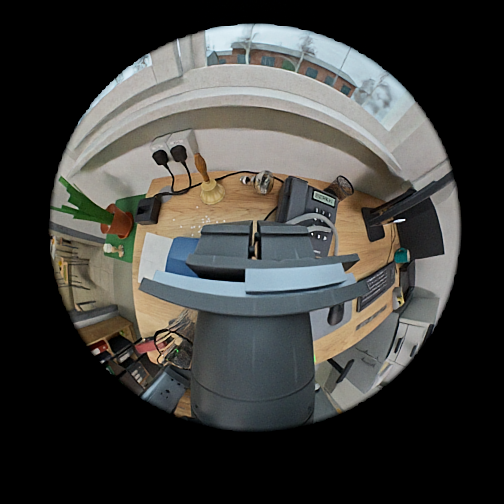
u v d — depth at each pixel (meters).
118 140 0.133
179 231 0.295
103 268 0.674
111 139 0.082
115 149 0.152
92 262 0.621
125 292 0.691
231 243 0.051
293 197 0.253
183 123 0.188
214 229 0.054
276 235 0.054
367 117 0.138
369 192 0.478
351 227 0.367
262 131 0.248
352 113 0.151
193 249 0.234
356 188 0.468
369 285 0.286
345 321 0.256
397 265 0.356
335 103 0.144
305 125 0.215
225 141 0.275
